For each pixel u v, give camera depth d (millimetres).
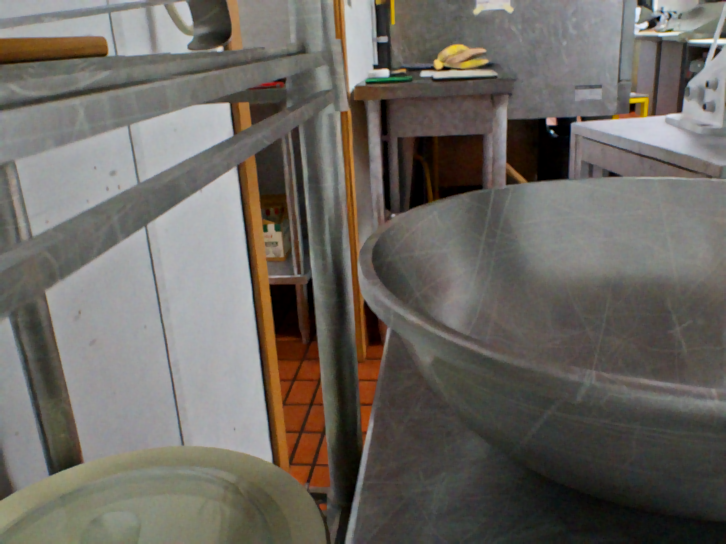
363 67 2519
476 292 383
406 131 2307
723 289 383
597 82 2908
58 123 111
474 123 2275
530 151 4005
